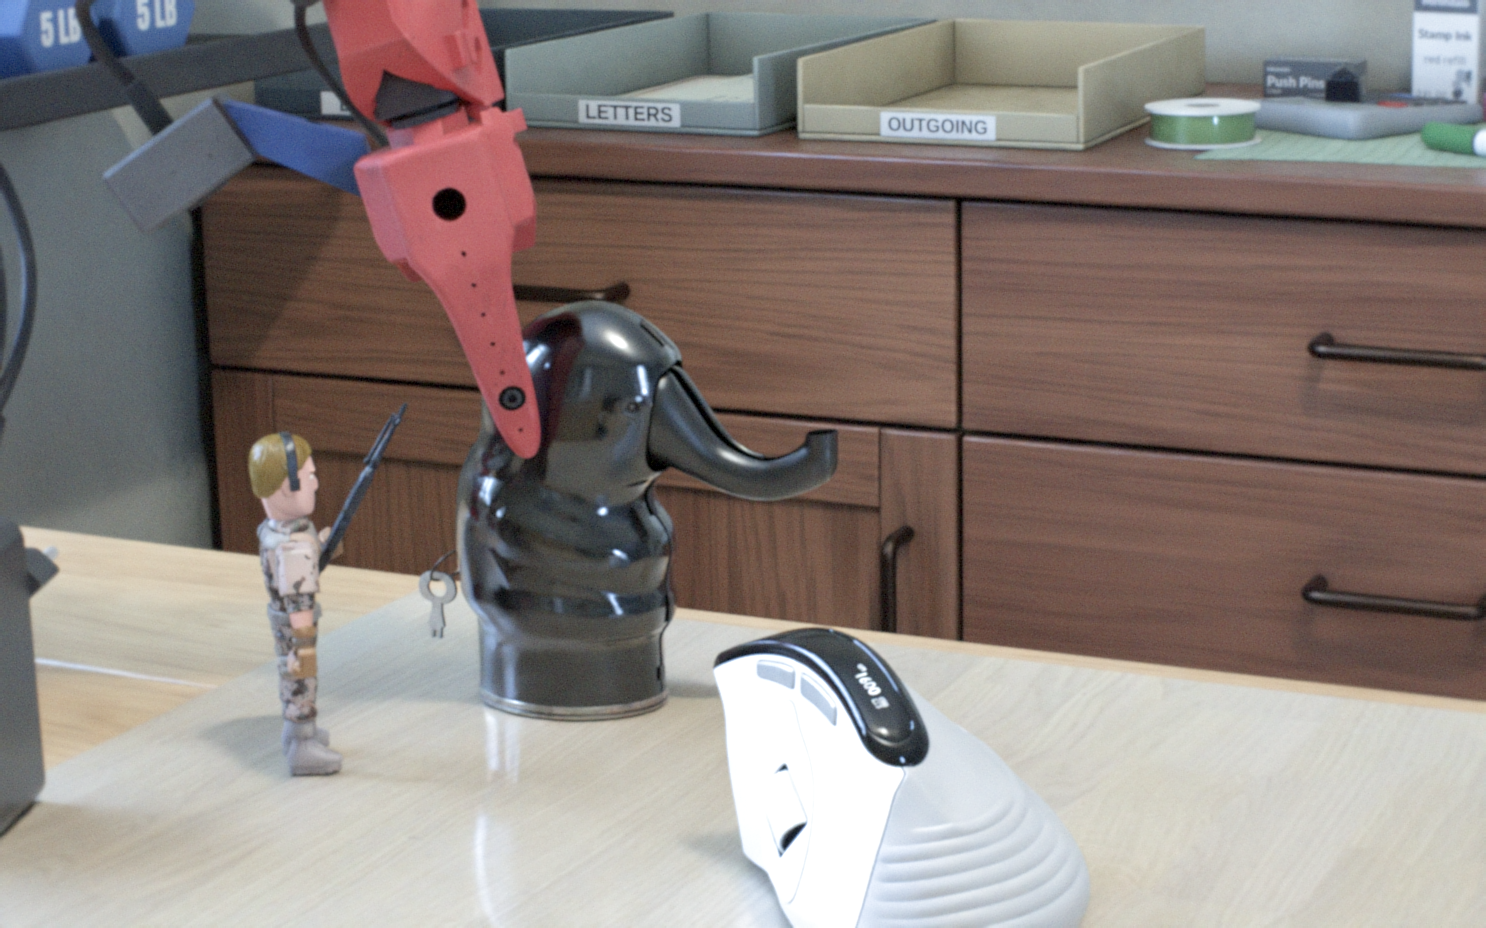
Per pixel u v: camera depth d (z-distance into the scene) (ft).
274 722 2.979
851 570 6.599
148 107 2.925
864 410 6.472
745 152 6.409
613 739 2.913
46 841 2.655
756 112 6.567
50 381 6.834
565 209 6.688
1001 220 6.233
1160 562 6.246
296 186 6.995
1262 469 6.101
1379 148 6.248
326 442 7.119
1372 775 2.759
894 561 6.397
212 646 3.267
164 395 7.241
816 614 6.662
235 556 3.631
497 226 2.778
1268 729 2.896
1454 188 5.749
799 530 6.634
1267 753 2.828
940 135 6.395
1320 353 5.865
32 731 2.719
